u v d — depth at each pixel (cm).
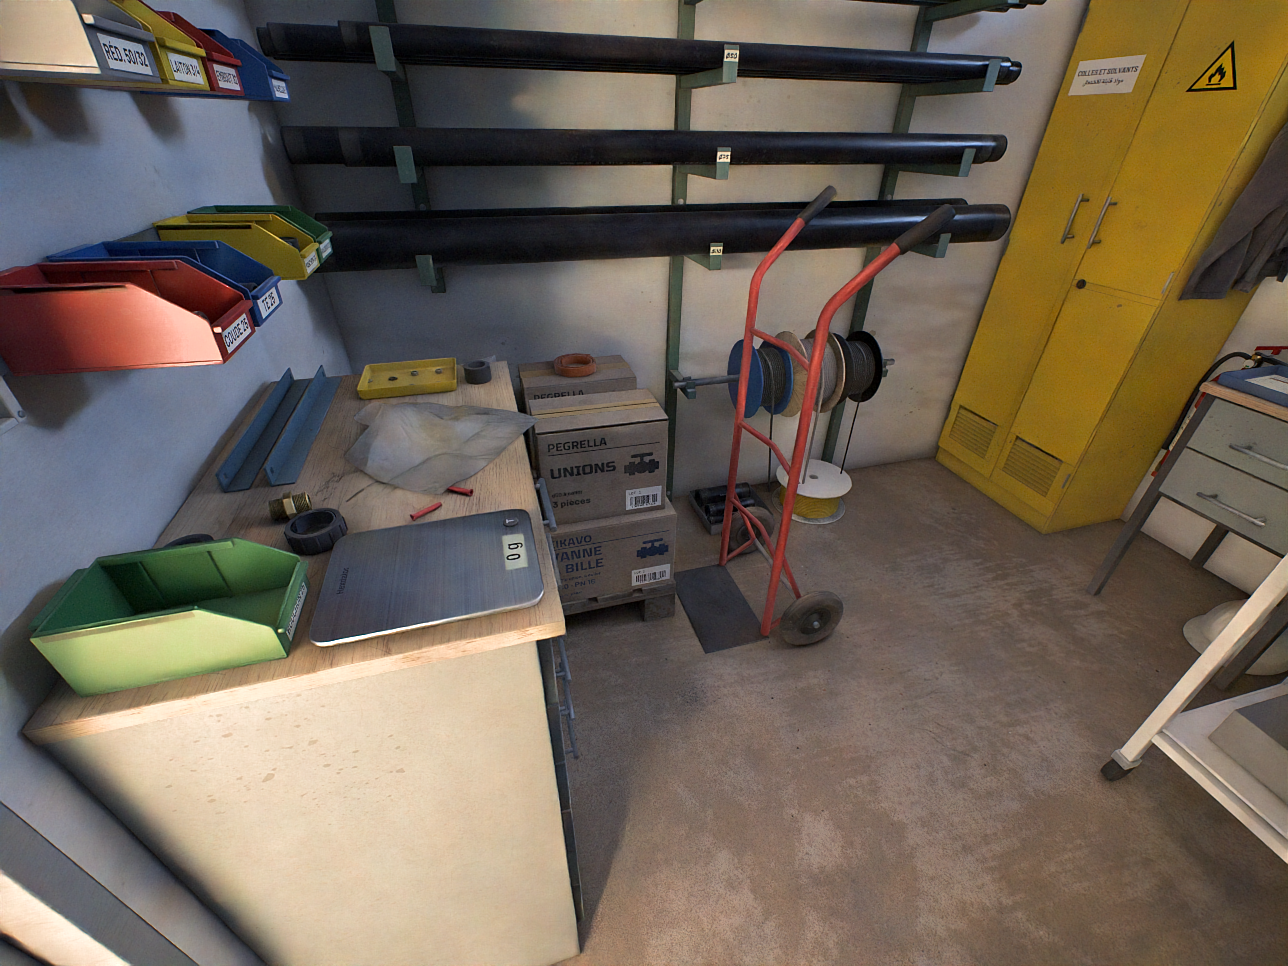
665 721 144.4
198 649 47.6
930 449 261.4
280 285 119.1
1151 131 160.2
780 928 107.1
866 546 206.2
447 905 79.5
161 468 68.4
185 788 53.1
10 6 36.8
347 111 137.2
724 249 151.2
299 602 55.0
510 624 54.4
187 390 76.8
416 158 120.5
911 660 161.9
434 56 118.6
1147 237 165.0
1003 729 143.4
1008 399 217.5
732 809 125.8
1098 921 108.6
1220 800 110.6
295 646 51.8
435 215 143.4
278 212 92.3
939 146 151.6
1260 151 145.1
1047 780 132.2
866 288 201.8
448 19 133.4
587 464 141.3
